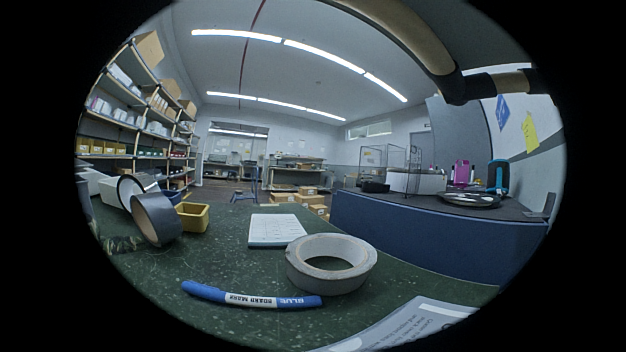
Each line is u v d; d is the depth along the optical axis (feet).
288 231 0.731
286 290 0.239
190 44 1.938
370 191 1.084
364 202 0.924
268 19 1.951
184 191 6.575
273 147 12.742
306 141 14.490
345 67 5.388
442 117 2.438
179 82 4.103
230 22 1.587
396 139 9.784
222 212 0.863
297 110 12.152
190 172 8.676
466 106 1.804
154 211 0.232
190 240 0.371
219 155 14.902
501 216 0.196
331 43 3.631
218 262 0.303
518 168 0.347
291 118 13.609
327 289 0.226
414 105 8.205
